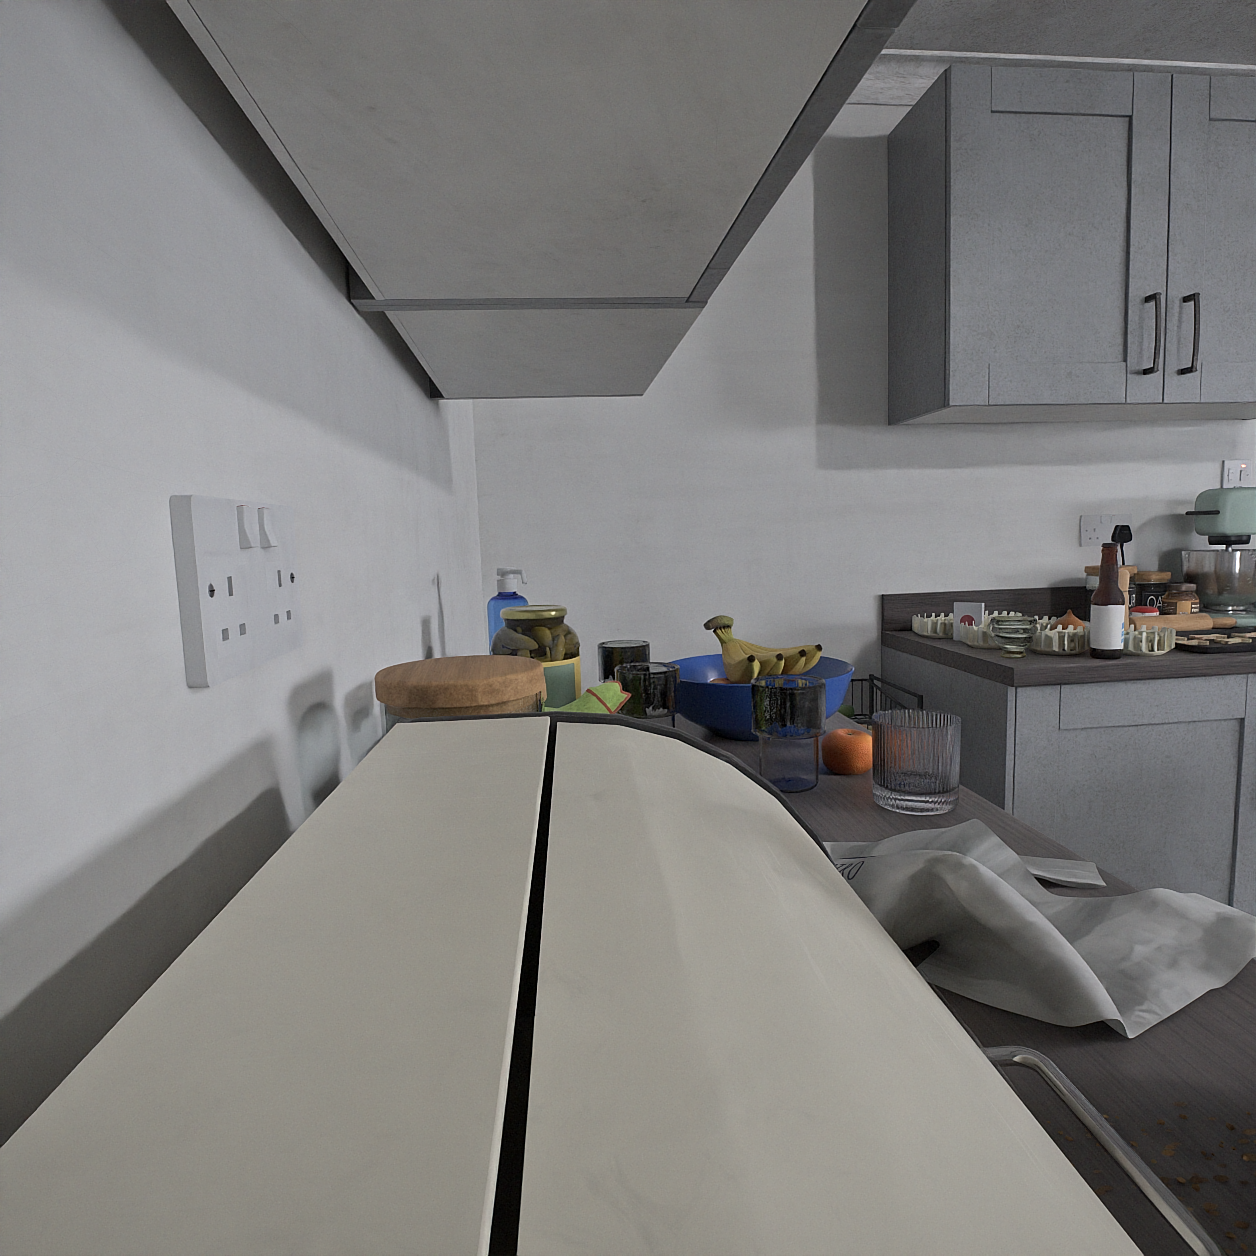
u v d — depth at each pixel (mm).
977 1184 147
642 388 1171
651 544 2068
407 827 274
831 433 2082
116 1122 135
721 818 321
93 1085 145
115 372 306
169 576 344
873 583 2138
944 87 1722
